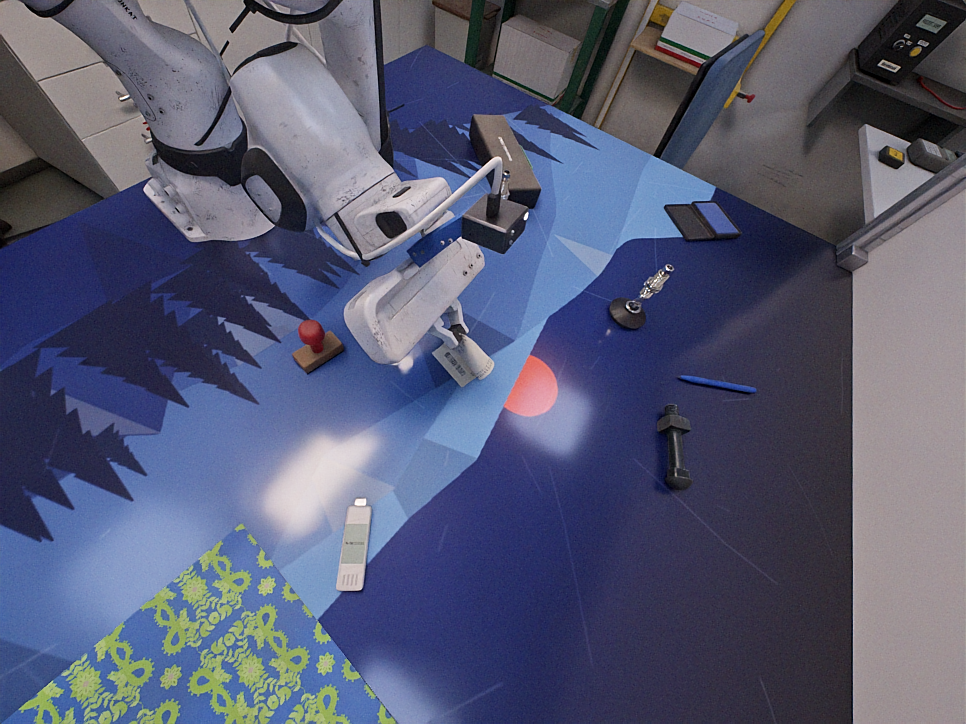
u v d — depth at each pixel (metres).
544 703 0.369
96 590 0.356
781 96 1.789
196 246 0.572
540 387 0.548
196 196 0.523
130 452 0.419
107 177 1.213
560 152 0.872
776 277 0.770
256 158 0.338
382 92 0.380
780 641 0.432
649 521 0.476
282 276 0.570
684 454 0.532
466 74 0.985
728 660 0.413
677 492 0.502
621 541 0.458
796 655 0.427
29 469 0.395
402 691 0.356
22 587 0.349
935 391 0.521
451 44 2.074
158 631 0.348
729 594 0.448
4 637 0.331
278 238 0.606
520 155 0.750
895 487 0.497
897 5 1.407
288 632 0.363
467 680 0.368
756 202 2.152
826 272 0.808
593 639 0.402
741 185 2.129
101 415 0.433
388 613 0.384
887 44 1.333
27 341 0.460
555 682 0.379
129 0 0.351
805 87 1.728
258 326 0.522
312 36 1.554
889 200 1.022
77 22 0.344
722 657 0.414
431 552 0.418
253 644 0.354
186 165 0.486
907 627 0.407
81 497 0.391
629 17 1.860
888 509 0.490
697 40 1.586
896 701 0.382
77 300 0.497
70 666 0.327
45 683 0.321
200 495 0.409
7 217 1.391
